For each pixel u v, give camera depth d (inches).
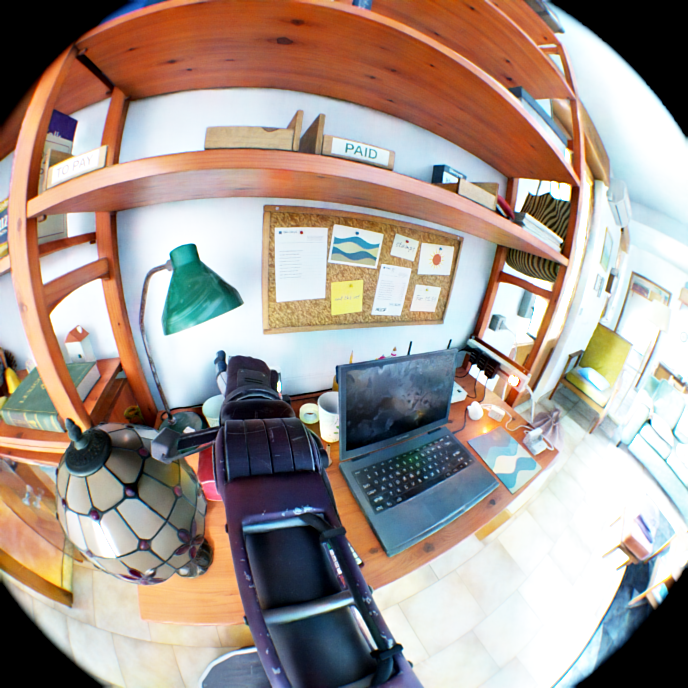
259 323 23.45
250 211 17.99
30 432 7.30
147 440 7.60
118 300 15.14
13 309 9.29
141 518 5.13
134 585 18.37
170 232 16.05
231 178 9.00
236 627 19.03
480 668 10.27
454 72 7.30
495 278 30.52
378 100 13.64
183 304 10.23
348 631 2.32
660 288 63.16
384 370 19.20
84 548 3.22
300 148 10.75
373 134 17.51
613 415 60.33
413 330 31.54
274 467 4.89
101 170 4.64
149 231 15.14
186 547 6.25
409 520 15.29
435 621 21.70
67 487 3.90
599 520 29.47
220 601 8.74
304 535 3.91
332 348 28.18
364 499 16.88
